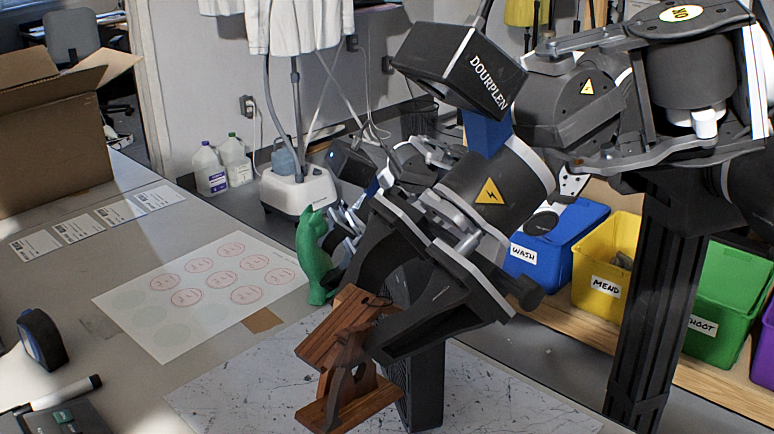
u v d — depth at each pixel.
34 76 1.274
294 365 0.714
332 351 0.329
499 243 0.336
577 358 2.057
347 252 0.793
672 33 0.312
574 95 0.357
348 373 0.345
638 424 0.790
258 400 0.661
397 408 0.642
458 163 0.370
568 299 2.100
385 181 0.838
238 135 3.545
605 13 2.402
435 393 0.573
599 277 1.933
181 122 3.240
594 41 0.342
